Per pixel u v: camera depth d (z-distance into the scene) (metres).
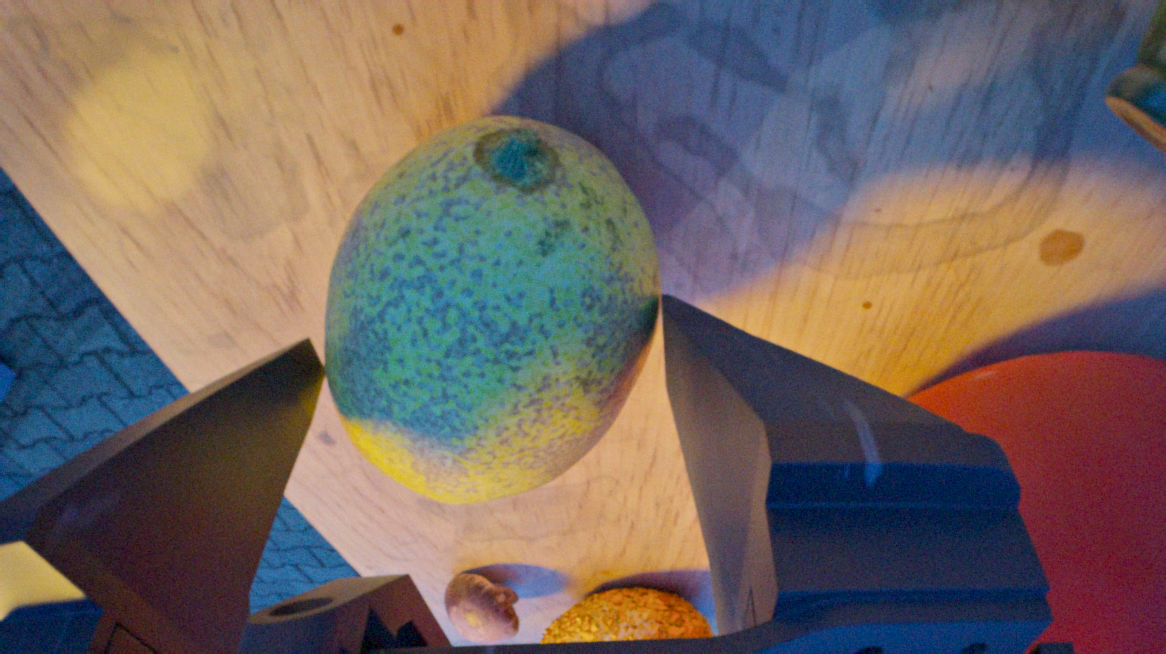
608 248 0.093
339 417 0.122
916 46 0.088
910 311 0.158
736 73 0.099
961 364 0.175
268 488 0.113
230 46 0.085
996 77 0.090
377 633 0.068
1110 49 0.077
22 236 0.721
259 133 0.106
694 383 0.090
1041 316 0.151
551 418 0.111
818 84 0.100
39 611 0.076
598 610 0.331
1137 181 0.103
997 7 0.077
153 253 0.132
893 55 0.091
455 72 0.099
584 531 0.295
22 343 0.955
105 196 0.111
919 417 0.060
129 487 0.079
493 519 0.285
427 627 0.081
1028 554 0.057
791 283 0.154
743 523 0.076
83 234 0.120
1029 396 0.128
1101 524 0.097
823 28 0.088
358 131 0.110
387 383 0.101
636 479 0.252
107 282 0.138
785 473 0.058
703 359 0.080
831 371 0.072
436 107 0.106
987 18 0.079
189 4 0.074
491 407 0.103
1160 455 0.099
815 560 0.058
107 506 0.075
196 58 0.085
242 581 0.109
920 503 0.061
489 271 0.086
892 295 0.153
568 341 0.098
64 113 0.087
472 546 0.311
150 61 0.083
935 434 0.058
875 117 0.105
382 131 0.110
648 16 0.089
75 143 0.095
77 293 0.873
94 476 0.072
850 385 0.068
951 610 0.056
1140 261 0.124
